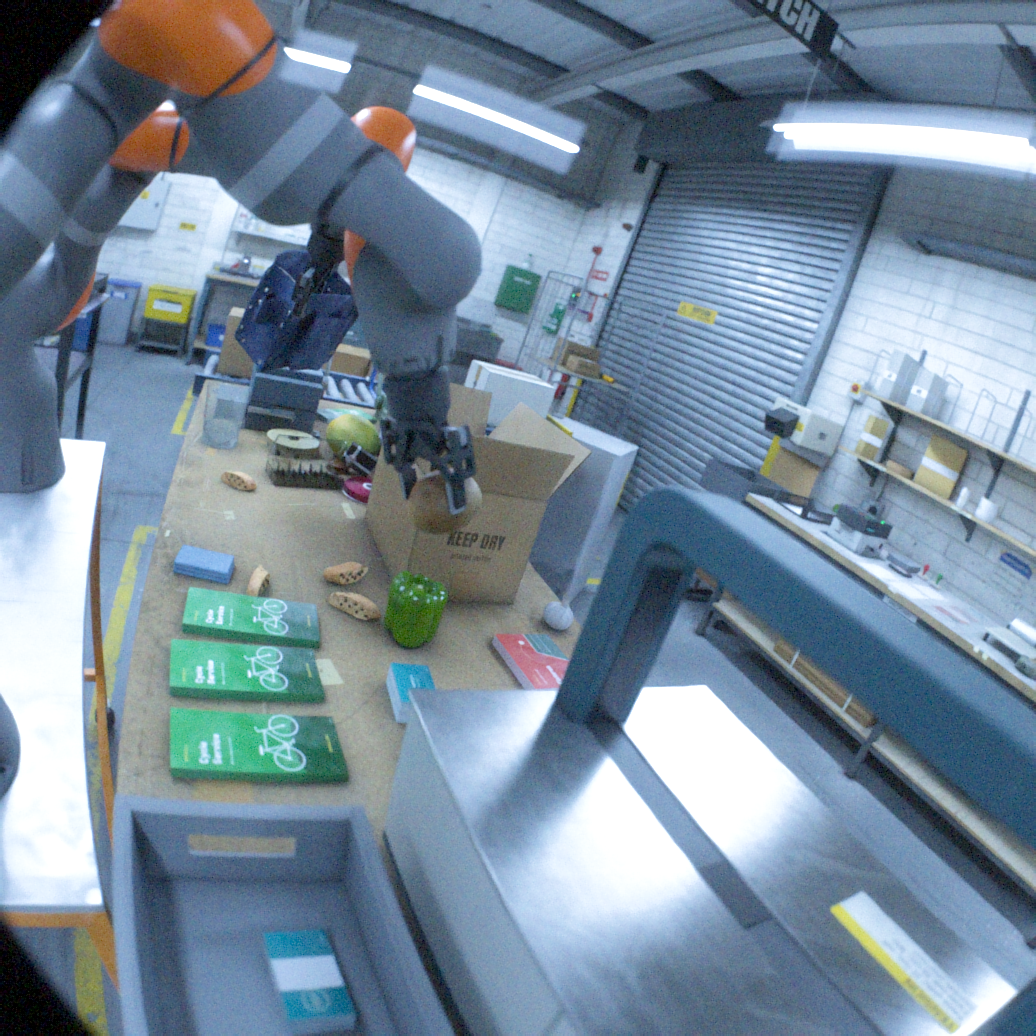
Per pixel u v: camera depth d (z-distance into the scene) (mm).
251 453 1401
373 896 422
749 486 3464
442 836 453
